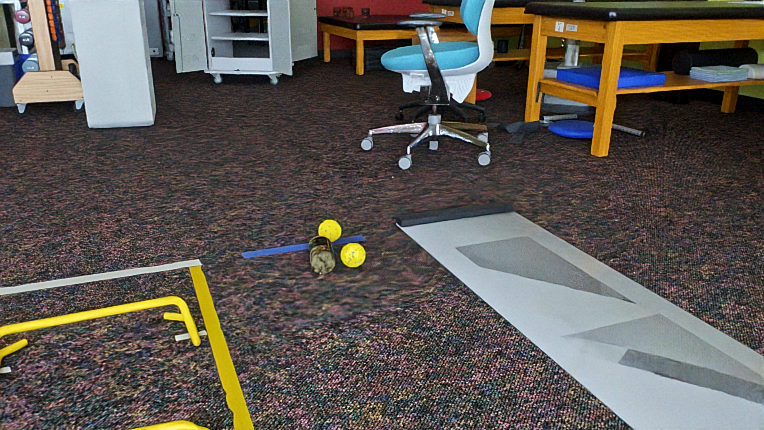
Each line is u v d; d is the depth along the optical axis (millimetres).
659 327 1701
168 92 5095
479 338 1649
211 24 5444
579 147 3534
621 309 1792
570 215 2514
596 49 5331
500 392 1434
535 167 3151
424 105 4054
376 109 4506
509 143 3606
